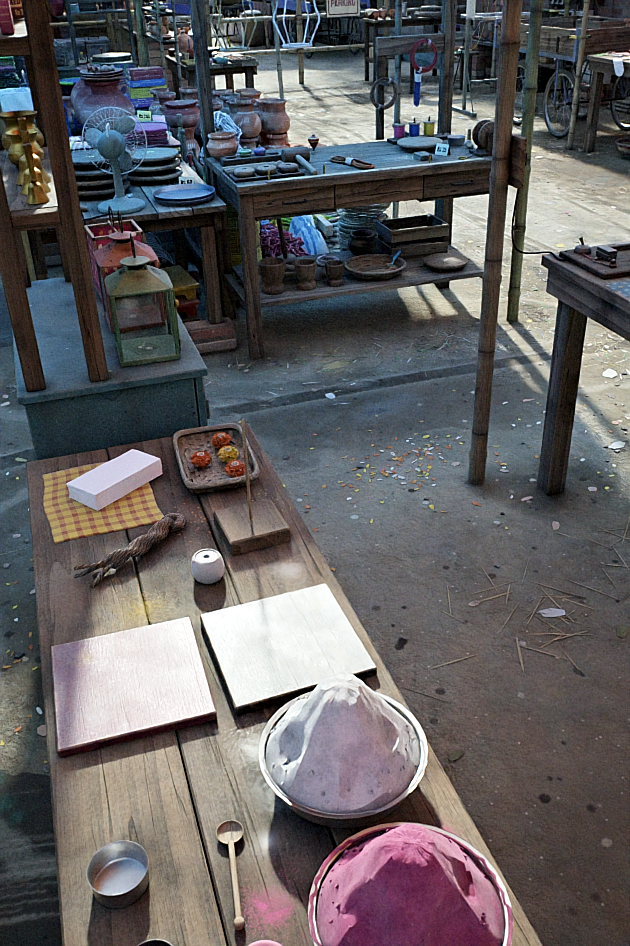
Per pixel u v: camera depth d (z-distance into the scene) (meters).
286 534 1.542
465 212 6.275
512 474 3.184
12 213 1.681
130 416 1.934
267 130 5.751
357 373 3.975
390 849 0.850
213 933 0.941
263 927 0.945
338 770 1.011
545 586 2.629
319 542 2.857
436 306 4.675
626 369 3.921
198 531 1.591
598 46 7.853
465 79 9.663
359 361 4.088
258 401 3.757
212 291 4.083
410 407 3.668
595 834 1.899
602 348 4.131
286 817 1.063
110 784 1.113
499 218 2.663
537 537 2.845
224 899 0.974
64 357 1.991
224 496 1.690
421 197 4.016
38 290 2.395
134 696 1.221
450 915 0.848
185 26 10.199
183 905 0.969
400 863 0.837
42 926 1.753
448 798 1.079
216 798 1.090
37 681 2.350
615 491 3.066
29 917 1.770
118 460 1.752
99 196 4.059
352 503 3.051
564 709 2.208
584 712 2.198
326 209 3.917
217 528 1.586
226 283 4.437
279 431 3.521
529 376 3.889
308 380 3.926
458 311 4.602
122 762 1.142
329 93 11.506
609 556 2.746
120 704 1.209
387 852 0.850
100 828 1.058
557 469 3.010
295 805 1.016
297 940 0.931
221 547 1.546
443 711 2.214
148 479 1.738
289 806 1.046
